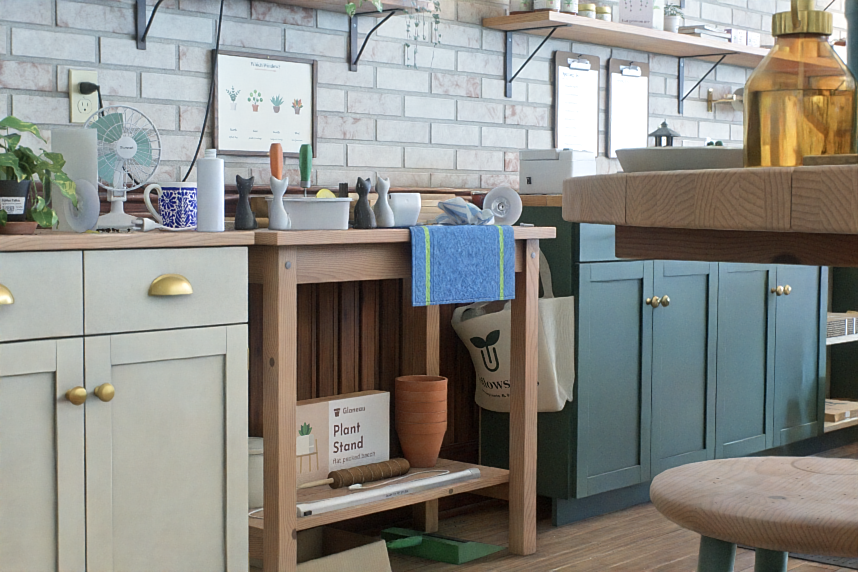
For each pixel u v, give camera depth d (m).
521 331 3.416
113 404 2.527
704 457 4.200
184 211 2.747
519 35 4.042
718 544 1.258
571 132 4.231
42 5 2.873
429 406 3.495
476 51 3.908
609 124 4.379
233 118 3.256
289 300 2.822
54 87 2.907
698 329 4.155
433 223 3.179
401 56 3.683
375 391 3.500
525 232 3.339
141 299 2.553
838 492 1.274
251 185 2.847
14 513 2.386
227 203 3.236
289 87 3.381
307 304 3.451
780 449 4.681
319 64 3.460
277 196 2.866
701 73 4.795
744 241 1.008
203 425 2.685
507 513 3.916
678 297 4.064
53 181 2.433
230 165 3.268
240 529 2.756
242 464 2.752
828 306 5.485
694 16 4.746
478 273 3.200
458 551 3.355
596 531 3.708
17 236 2.345
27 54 2.853
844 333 4.948
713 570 1.259
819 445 4.895
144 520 2.591
